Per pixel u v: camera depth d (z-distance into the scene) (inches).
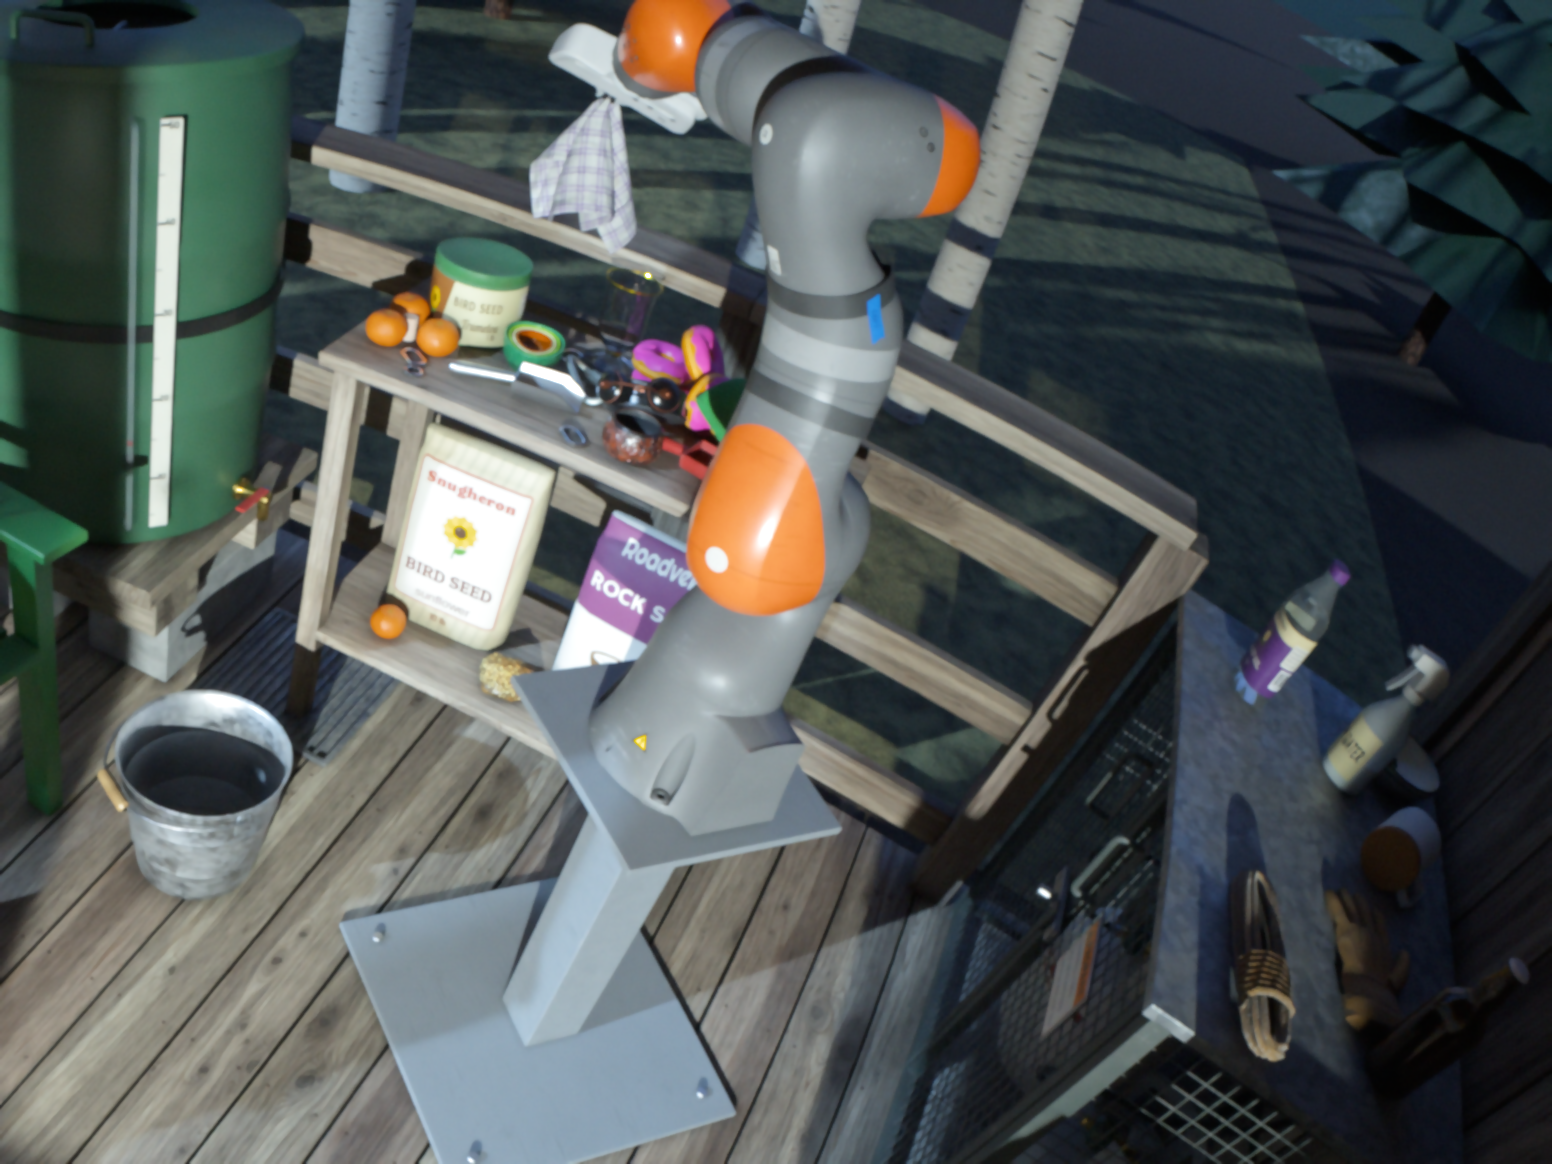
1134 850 52.16
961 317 114.59
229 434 79.91
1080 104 261.31
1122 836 52.27
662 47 40.76
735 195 165.26
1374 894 46.38
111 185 61.45
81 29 57.88
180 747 84.80
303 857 87.56
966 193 32.88
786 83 35.26
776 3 267.06
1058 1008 54.15
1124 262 178.36
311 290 134.55
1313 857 47.39
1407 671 44.33
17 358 73.02
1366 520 134.44
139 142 59.33
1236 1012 42.22
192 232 64.86
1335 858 47.49
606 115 52.29
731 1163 75.55
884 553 112.37
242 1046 79.47
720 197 163.89
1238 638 56.50
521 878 87.13
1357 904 45.15
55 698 79.90
